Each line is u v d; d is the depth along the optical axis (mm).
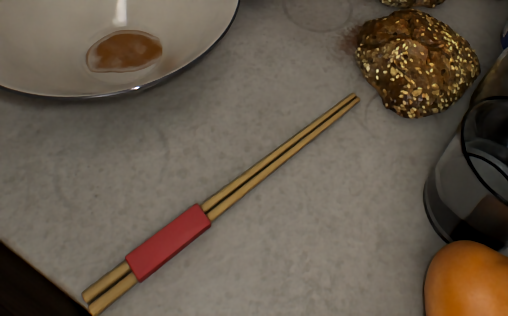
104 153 320
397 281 295
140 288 268
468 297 241
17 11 331
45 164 308
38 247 273
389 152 361
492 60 455
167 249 277
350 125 372
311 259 295
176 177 317
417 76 383
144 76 356
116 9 390
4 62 290
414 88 378
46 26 348
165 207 302
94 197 298
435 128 385
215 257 286
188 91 367
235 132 349
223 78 382
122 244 282
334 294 283
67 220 286
